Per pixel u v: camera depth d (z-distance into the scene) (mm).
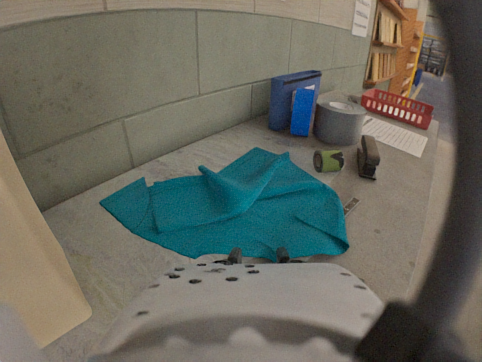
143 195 426
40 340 190
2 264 145
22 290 164
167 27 434
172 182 442
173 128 558
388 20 1464
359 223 380
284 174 494
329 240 339
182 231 359
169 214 383
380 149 616
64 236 337
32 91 303
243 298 72
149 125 505
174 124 555
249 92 708
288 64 799
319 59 952
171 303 70
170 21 432
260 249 333
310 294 75
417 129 777
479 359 753
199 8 464
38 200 373
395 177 499
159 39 434
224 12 516
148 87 465
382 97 1037
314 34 846
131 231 355
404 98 965
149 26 406
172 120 546
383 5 1333
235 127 701
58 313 201
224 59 583
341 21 975
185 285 88
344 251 326
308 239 331
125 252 323
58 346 200
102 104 407
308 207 407
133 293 270
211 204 407
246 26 586
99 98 397
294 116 586
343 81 1258
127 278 287
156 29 419
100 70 376
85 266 296
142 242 340
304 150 590
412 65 2643
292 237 338
